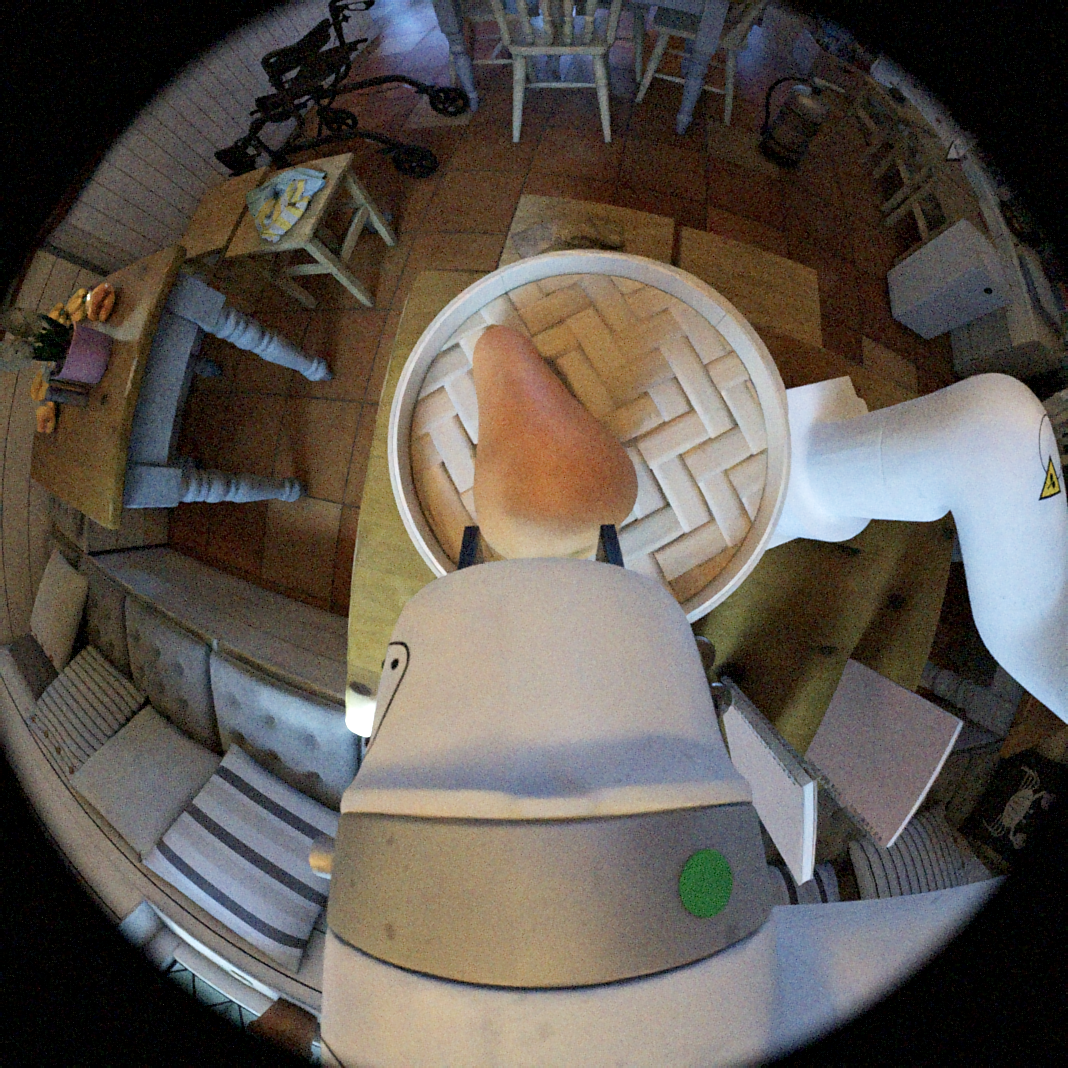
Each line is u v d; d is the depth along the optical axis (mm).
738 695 332
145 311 394
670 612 81
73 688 523
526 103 1045
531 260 177
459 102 1059
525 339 171
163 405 528
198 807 481
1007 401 87
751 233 1036
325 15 608
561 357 196
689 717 61
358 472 1160
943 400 128
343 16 413
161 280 392
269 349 812
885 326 1016
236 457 1189
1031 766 402
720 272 636
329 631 1043
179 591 911
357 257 1124
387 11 1001
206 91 492
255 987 242
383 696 69
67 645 601
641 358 193
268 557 1197
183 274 452
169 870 331
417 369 189
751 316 637
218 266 900
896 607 351
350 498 1165
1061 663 61
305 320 1147
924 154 546
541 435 136
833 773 305
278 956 313
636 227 641
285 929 363
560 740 53
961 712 911
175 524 1227
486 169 1079
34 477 449
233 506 1199
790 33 832
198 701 687
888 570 350
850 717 318
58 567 653
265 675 703
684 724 59
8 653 460
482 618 72
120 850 315
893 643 353
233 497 817
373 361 1141
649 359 192
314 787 673
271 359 845
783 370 348
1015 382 84
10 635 508
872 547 351
